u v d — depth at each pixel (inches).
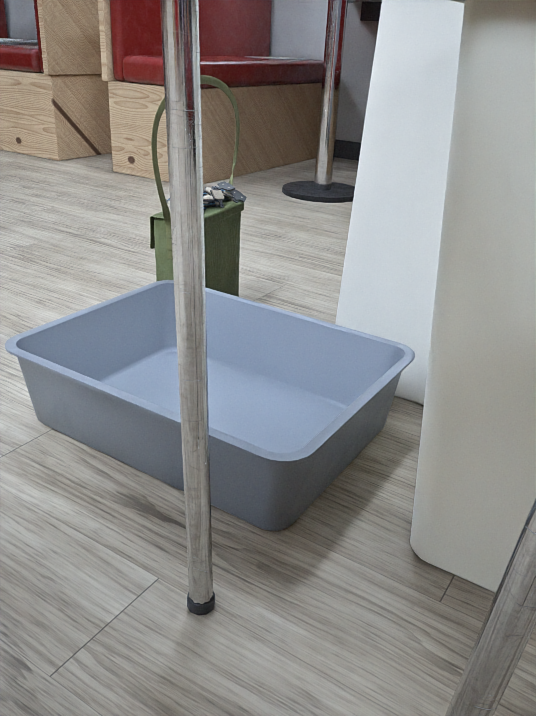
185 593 27.78
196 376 21.54
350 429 34.01
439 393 26.08
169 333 48.57
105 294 58.74
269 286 62.63
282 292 61.31
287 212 89.71
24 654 24.72
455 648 25.88
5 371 44.82
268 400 42.67
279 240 77.07
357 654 25.41
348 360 41.34
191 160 18.26
